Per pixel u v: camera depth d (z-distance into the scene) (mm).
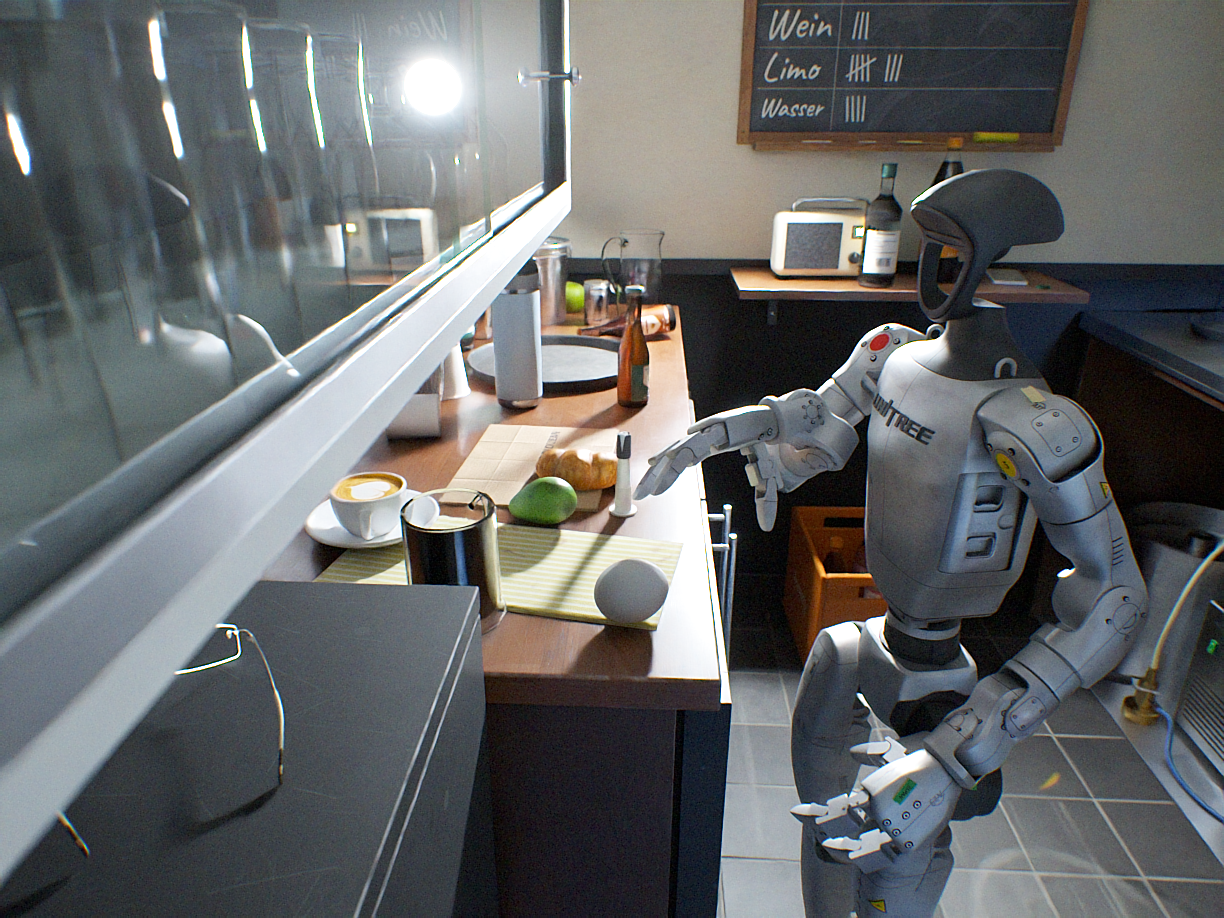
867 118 2073
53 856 455
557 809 854
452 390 1525
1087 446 789
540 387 1476
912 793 825
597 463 1135
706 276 2248
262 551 252
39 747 160
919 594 952
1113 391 2255
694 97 2087
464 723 667
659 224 2205
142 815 481
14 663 153
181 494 209
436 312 449
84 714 173
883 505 987
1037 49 1997
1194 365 1751
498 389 1465
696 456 878
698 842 900
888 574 1001
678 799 896
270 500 256
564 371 1676
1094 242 2164
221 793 497
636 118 2112
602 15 2030
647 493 921
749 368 2335
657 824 855
